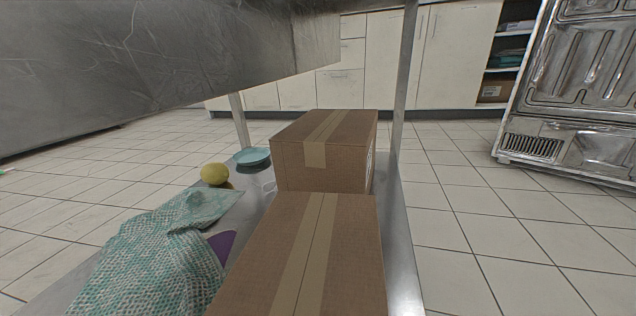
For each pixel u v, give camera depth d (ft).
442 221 2.698
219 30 0.553
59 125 0.285
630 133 2.798
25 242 2.823
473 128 5.564
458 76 5.682
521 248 2.303
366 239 0.920
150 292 1.244
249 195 2.073
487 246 2.343
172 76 0.433
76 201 3.618
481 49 5.339
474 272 2.088
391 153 2.682
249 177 2.390
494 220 2.674
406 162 4.138
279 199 1.214
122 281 1.302
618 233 2.411
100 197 3.683
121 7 0.347
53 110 0.279
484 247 2.333
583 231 2.462
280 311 0.685
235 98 2.846
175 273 1.343
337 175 1.516
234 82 0.617
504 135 3.733
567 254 2.217
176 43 0.439
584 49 2.837
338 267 0.809
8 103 0.244
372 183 2.132
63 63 0.286
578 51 2.876
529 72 3.267
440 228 2.597
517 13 6.344
